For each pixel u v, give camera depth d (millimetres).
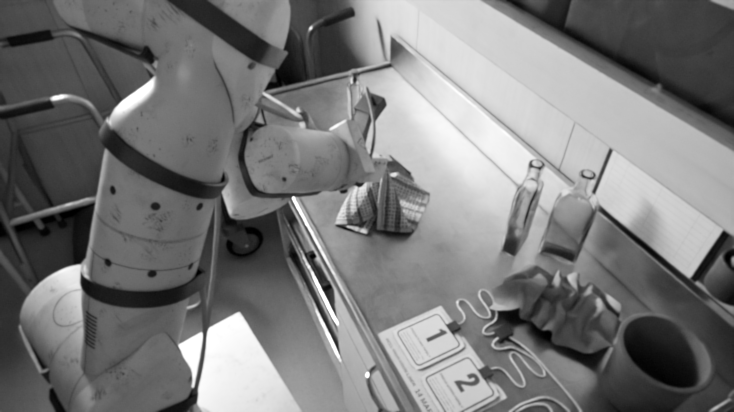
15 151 1749
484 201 1102
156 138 407
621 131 405
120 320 470
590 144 932
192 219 455
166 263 460
